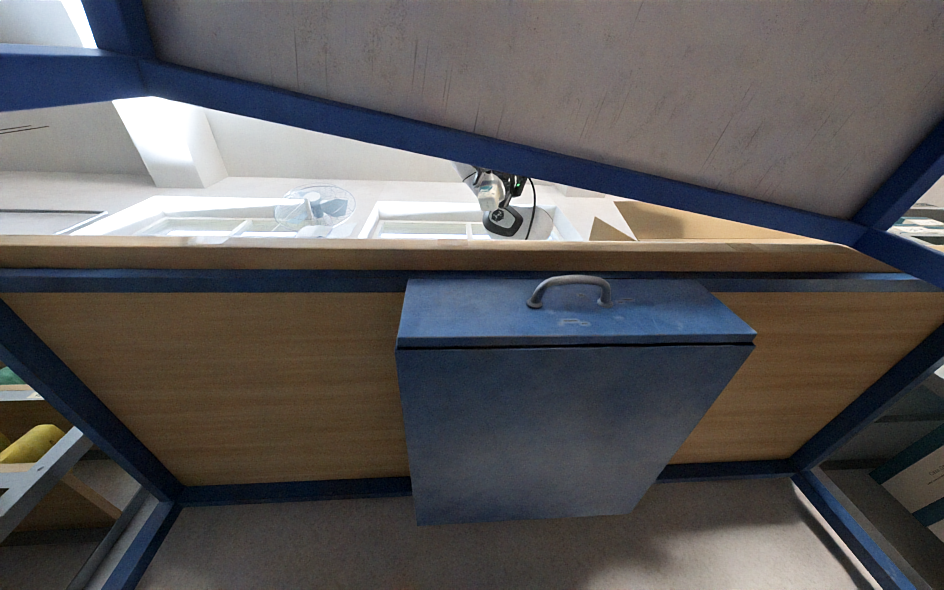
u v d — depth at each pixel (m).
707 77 0.403
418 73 0.382
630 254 0.511
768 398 0.766
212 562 0.762
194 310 0.518
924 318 0.642
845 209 0.523
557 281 0.413
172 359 0.574
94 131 2.876
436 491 0.585
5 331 0.486
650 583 0.766
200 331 0.542
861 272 0.560
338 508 0.865
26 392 0.780
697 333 0.403
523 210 0.826
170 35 0.348
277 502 0.818
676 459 0.909
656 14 0.365
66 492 0.689
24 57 0.243
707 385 0.456
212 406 0.653
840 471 1.011
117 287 0.458
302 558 0.775
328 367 0.611
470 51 0.373
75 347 0.544
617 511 0.691
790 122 0.441
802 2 0.367
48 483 0.638
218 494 0.806
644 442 0.535
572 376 0.426
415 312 0.411
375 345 0.587
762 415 0.807
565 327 0.400
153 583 0.727
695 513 0.895
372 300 0.529
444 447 0.503
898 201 0.481
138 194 2.669
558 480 0.592
